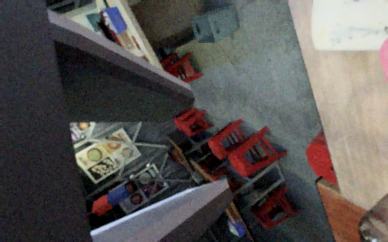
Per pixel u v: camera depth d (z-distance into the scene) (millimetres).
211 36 1773
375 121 313
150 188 4197
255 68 1705
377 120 310
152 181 4191
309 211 2276
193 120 3374
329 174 937
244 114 2320
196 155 4803
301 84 1385
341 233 601
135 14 1640
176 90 68
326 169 938
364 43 257
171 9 1738
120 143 3747
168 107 75
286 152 1983
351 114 341
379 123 310
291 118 1666
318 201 2007
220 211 58
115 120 69
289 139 1849
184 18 1792
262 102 1890
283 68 1443
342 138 384
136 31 1325
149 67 58
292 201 2505
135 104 63
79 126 3532
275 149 2161
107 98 53
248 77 1860
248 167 1926
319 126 1455
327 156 886
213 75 2443
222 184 68
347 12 246
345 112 348
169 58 3031
